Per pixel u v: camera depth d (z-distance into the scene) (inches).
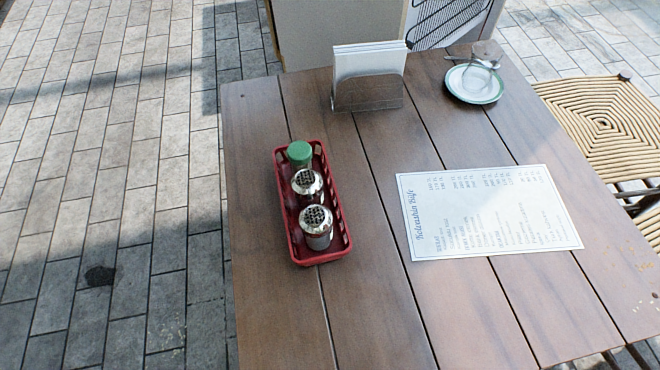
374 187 21.77
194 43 57.73
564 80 34.27
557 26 57.84
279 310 17.96
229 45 57.19
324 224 16.94
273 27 46.11
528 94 25.73
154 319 34.41
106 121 48.84
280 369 16.51
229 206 21.30
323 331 17.36
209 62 55.03
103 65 55.39
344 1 32.53
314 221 16.95
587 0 61.73
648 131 30.69
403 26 29.64
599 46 54.88
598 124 31.28
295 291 18.46
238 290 18.56
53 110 50.31
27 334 33.88
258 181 22.22
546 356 16.49
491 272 18.72
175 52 56.61
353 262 19.22
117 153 45.72
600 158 29.27
